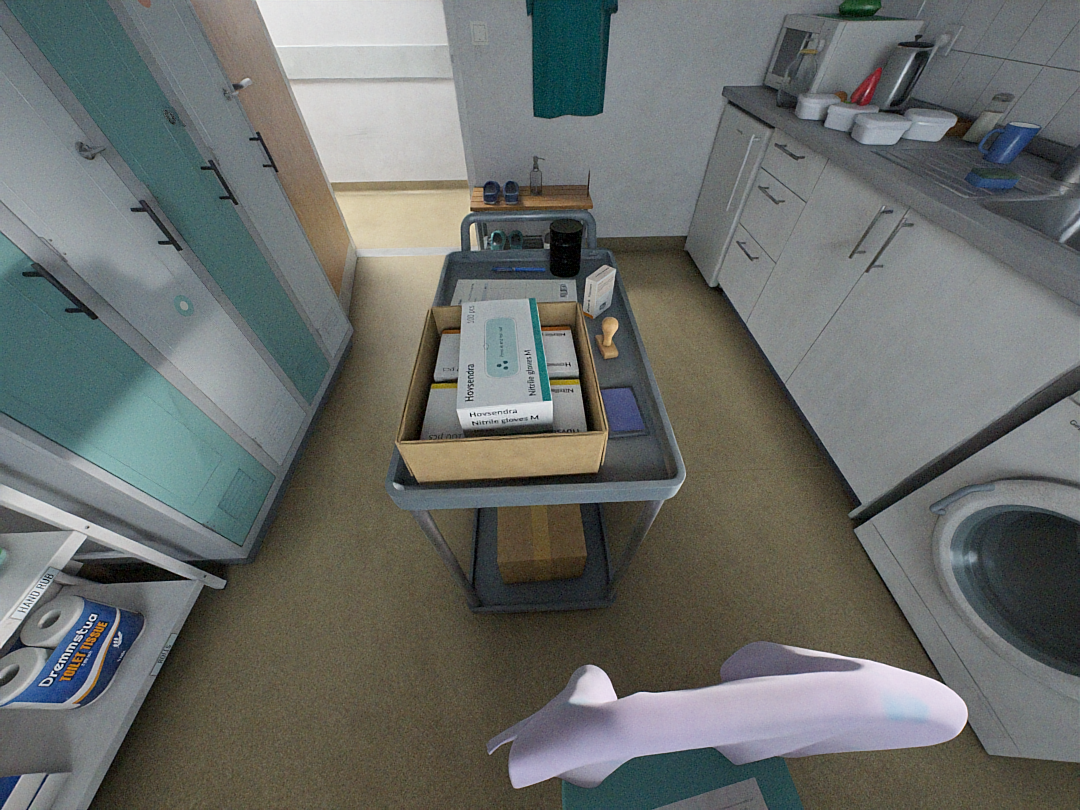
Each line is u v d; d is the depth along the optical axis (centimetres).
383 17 257.9
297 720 99.7
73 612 88.2
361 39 265.7
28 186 70.3
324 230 205.6
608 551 115.6
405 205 324.1
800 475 148.1
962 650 98.3
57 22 75.6
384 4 253.3
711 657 108.7
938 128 129.3
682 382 182.1
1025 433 84.1
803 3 178.7
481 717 100.0
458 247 273.1
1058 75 117.0
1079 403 75.9
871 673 39.6
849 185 129.2
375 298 230.5
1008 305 87.3
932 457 105.3
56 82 75.1
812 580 122.4
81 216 78.5
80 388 77.3
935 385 103.8
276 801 90.0
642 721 36.1
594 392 52.7
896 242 113.4
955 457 104.6
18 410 67.9
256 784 91.9
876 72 132.4
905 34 152.4
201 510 103.9
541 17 173.7
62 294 74.8
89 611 90.8
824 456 153.8
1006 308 87.6
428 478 52.4
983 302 92.1
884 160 119.7
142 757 95.1
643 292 234.0
